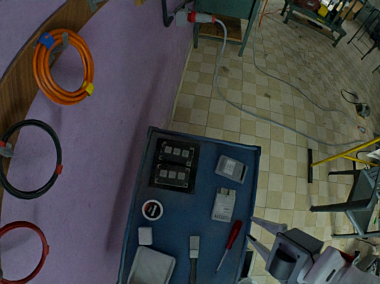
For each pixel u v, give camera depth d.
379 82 1.842
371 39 2.632
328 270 0.127
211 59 1.687
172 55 0.970
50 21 0.137
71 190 0.303
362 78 1.790
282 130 1.437
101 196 0.445
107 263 0.500
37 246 0.189
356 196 0.824
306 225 1.167
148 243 0.452
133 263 0.435
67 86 0.242
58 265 0.238
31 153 0.187
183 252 0.468
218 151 0.567
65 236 0.277
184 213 0.507
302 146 1.389
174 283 0.433
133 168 0.700
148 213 0.468
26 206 0.176
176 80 1.292
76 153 0.310
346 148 1.382
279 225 0.276
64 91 0.187
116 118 0.469
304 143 1.399
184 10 0.752
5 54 0.101
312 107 1.527
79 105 0.291
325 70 1.737
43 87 0.155
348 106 1.563
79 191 0.333
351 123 1.484
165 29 0.698
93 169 0.388
